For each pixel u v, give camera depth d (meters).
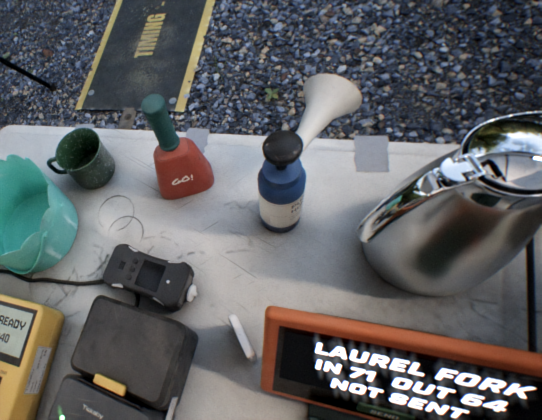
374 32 1.444
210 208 0.616
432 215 0.359
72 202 0.722
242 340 0.440
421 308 0.465
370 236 0.388
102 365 0.477
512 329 0.428
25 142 0.831
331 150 0.581
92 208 0.700
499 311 0.438
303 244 0.543
